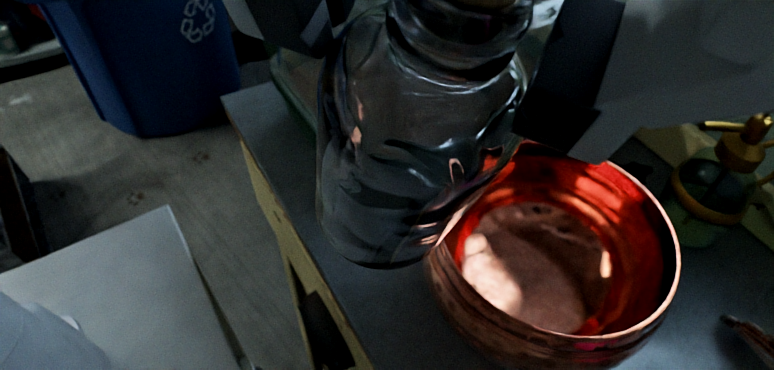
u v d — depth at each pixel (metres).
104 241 0.581
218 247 1.351
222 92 1.678
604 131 0.062
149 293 0.539
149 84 1.463
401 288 0.386
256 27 0.076
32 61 1.902
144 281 0.549
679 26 0.052
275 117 0.518
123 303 0.528
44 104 1.722
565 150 0.071
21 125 1.638
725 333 0.373
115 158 1.557
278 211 0.481
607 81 0.058
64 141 1.597
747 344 0.367
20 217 1.179
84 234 1.348
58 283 0.536
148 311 0.524
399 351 0.351
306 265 0.455
